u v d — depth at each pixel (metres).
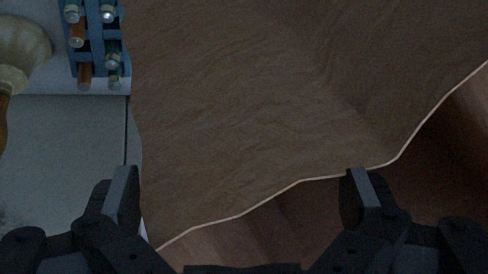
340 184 0.237
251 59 0.308
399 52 0.244
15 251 0.182
